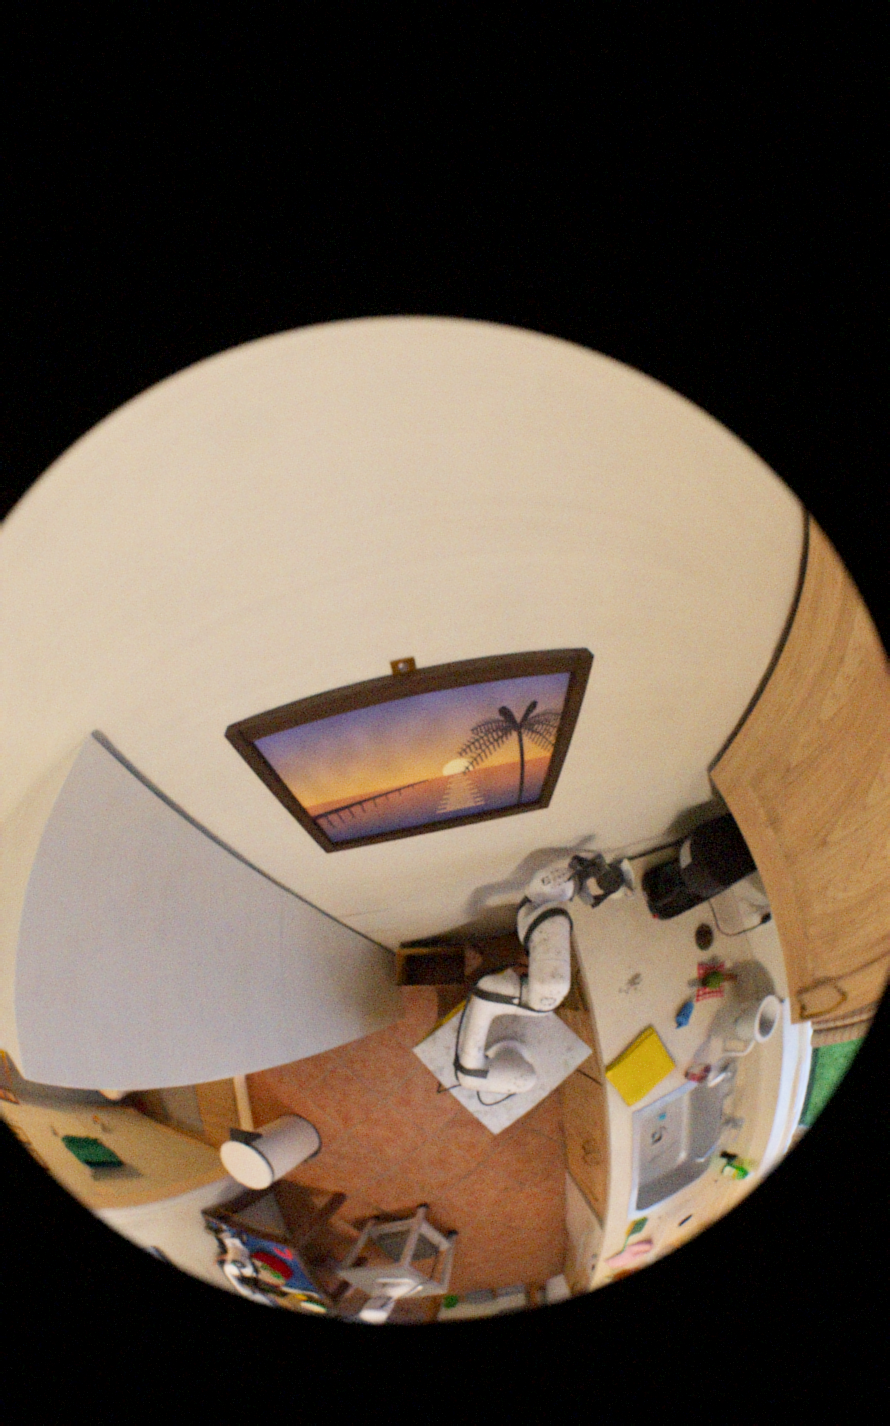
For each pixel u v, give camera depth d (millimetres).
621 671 298
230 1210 474
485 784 450
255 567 173
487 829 589
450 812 503
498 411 73
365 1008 994
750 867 486
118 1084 140
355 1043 1509
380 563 192
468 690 304
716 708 347
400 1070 1394
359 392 57
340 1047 1504
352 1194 918
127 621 165
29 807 213
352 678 285
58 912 162
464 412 77
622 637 257
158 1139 871
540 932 536
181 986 307
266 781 363
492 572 205
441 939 1571
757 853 362
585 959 789
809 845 216
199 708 273
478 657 281
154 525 106
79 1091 781
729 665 266
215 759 338
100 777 248
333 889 747
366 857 619
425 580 209
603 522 150
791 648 166
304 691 287
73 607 120
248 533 146
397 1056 1441
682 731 397
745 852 509
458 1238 614
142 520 96
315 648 250
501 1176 910
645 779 514
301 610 216
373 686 279
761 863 350
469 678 281
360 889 769
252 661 246
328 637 243
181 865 377
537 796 497
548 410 61
